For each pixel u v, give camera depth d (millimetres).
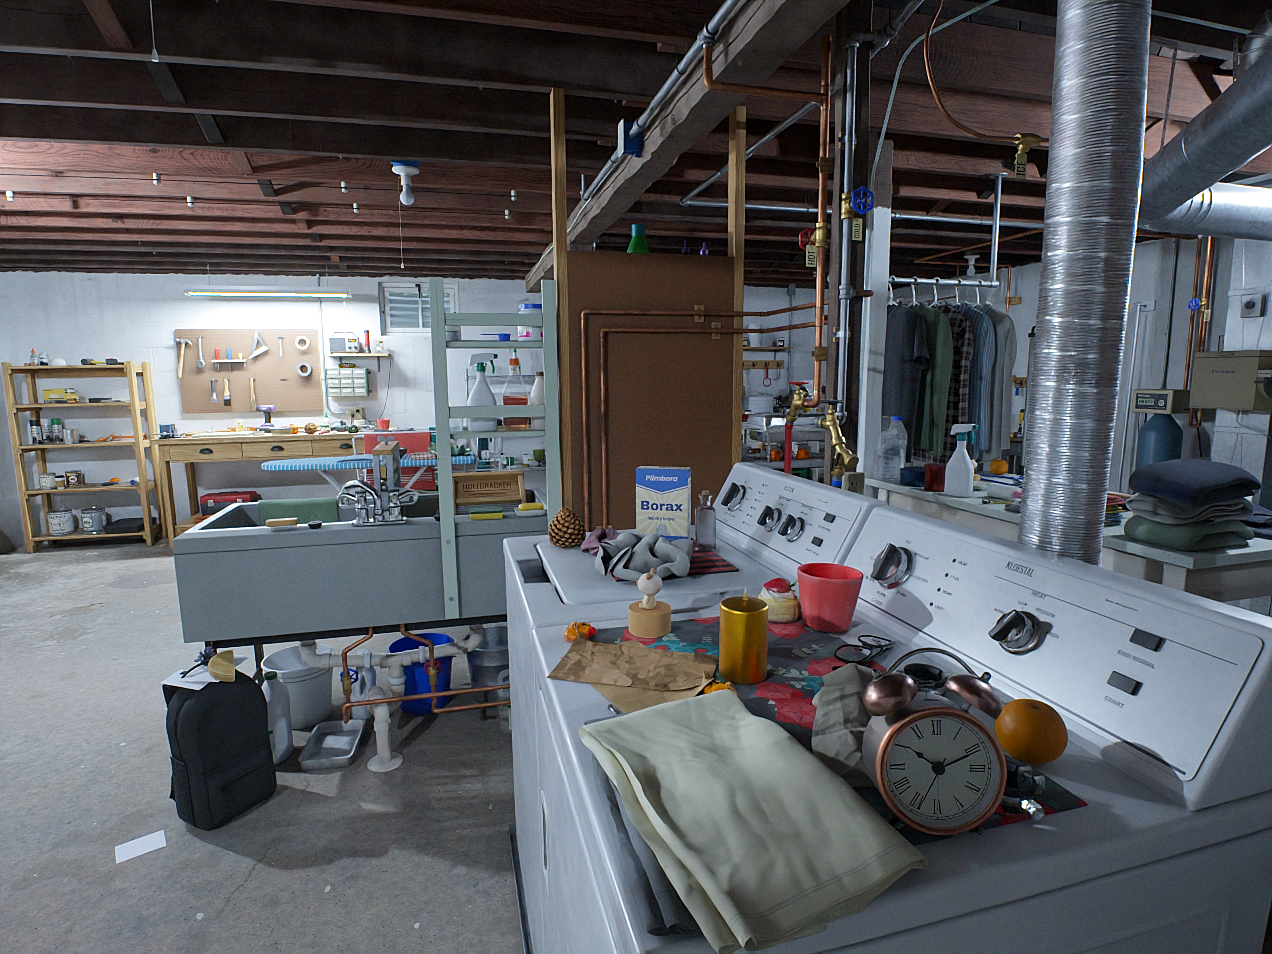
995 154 3078
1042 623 859
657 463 2384
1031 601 887
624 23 1768
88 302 5328
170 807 2071
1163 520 1671
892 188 3412
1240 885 662
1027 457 1028
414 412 6094
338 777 2237
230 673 1977
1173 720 679
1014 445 5275
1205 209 2209
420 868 1815
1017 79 2142
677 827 603
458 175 3216
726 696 808
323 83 2313
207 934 1587
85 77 2134
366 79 2345
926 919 551
